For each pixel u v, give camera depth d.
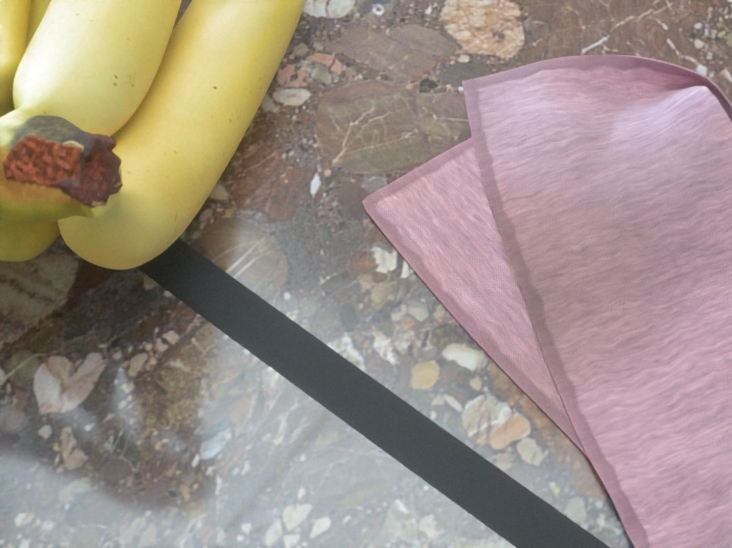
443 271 0.416
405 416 0.393
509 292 0.408
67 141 0.296
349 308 0.412
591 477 0.383
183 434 0.392
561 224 0.409
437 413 0.394
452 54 0.460
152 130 0.387
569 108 0.440
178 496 0.382
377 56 0.460
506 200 0.422
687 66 0.456
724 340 0.391
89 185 0.300
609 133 0.429
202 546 0.375
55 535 0.377
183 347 0.406
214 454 0.389
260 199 0.432
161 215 0.360
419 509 0.379
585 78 0.447
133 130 0.385
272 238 0.424
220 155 0.408
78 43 0.360
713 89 0.437
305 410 0.395
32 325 0.410
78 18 0.371
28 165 0.297
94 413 0.395
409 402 0.396
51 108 0.338
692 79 0.440
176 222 0.373
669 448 0.381
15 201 0.300
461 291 0.412
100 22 0.371
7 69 0.371
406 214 0.427
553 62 0.448
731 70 0.455
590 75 0.447
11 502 0.382
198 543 0.375
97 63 0.359
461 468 0.385
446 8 0.470
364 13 0.469
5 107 0.367
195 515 0.379
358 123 0.446
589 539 0.374
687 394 0.388
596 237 0.405
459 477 0.384
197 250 0.423
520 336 0.403
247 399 0.397
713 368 0.388
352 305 0.412
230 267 0.419
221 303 0.413
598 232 0.405
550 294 0.402
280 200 0.431
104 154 0.303
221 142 0.408
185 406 0.396
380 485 0.383
